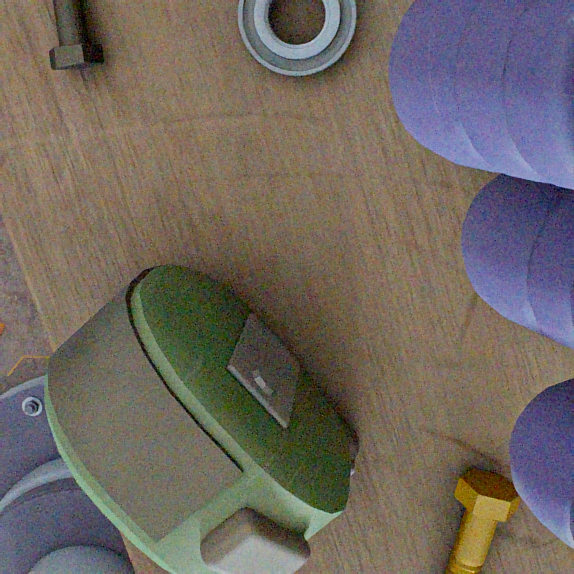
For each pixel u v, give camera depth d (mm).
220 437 198
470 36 61
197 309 225
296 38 250
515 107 58
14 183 265
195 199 262
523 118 58
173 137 258
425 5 66
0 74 258
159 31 252
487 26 60
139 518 202
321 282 264
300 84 252
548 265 74
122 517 204
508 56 58
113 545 1138
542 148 58
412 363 267
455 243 258
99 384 203
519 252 77
